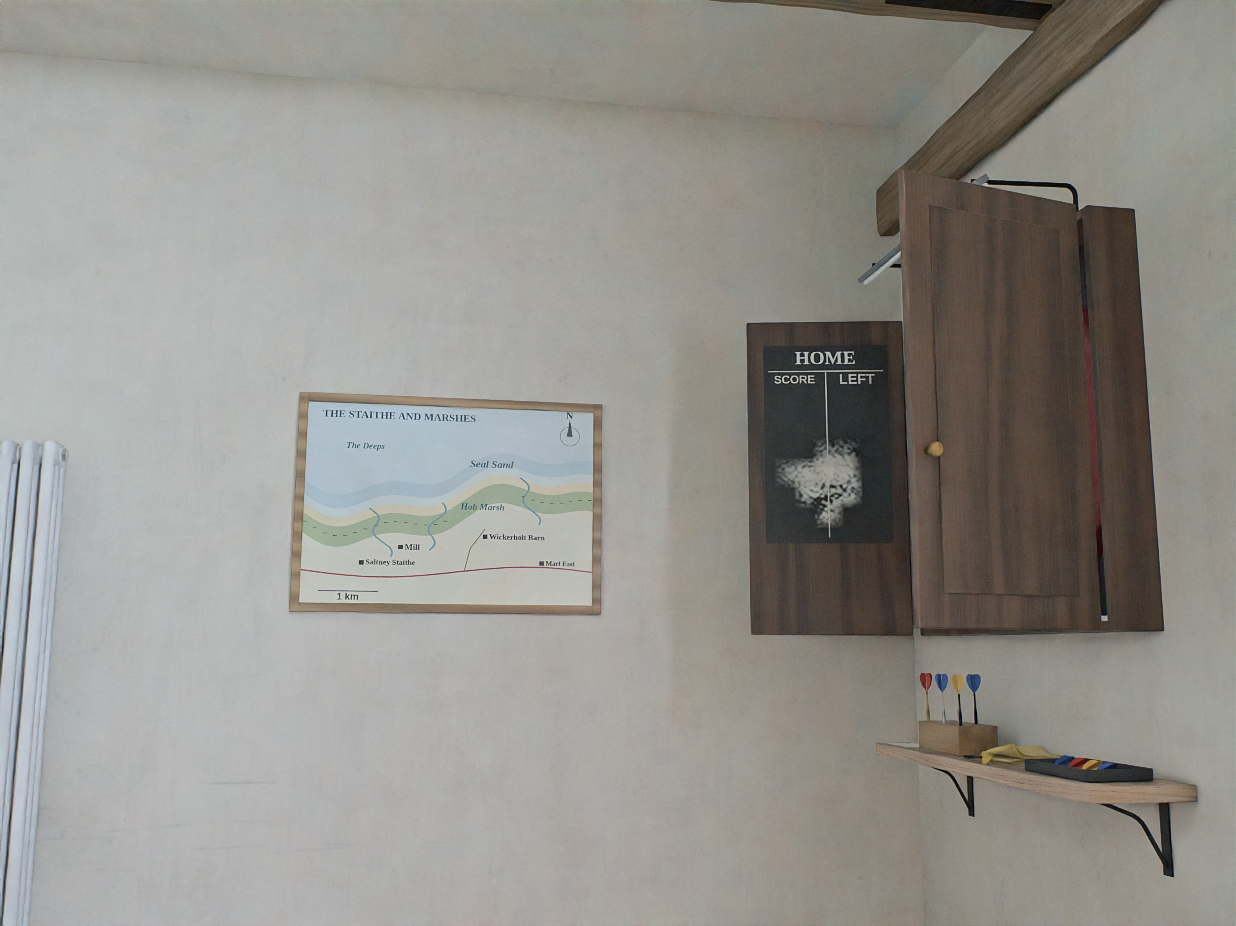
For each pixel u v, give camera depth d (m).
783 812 2.883
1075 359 2.044
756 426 2.827
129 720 2.654
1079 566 1.978
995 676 2.580
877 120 3.192
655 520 2.942
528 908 2.741
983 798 2.617
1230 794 1.825
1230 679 1.834
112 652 2.670
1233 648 1.829
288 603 2.755
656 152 3.101
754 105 3.108
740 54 2.842
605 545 2.910
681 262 3.064
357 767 2.724
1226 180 1.879
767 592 2.761
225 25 2.721
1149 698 2.035
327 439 2.821
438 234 2.961
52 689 2.636
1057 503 1.974
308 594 2.757
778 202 3.140
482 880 2.733
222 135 2.904
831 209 3.165
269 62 2.892
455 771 2.761
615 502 2.932
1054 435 1.993
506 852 2.753
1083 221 2.112
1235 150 1.860
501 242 2.987
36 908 2.561
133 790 2.632
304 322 2.866
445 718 2.776
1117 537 2.010
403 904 2.694
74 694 2.642
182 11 2.662
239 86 2.931
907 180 1.951
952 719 2.781
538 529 2.877
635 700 2.862
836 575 2.758
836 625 2.740
